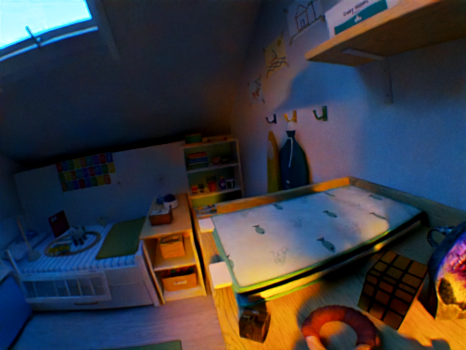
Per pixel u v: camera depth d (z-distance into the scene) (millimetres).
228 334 186
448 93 230
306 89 672
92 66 915
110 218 1728
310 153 731
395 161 382
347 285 224
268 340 172
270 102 979
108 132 1544
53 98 1002
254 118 1236
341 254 238
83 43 790
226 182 1904
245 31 969
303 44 616
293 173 791
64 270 1003
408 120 330
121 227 1532
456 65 200
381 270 170
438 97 252
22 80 778
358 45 292
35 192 1486
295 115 778
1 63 642
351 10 262
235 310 220
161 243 1233
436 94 254
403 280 147
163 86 1247
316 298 217
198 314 1105
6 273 816
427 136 293
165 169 1766
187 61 1097
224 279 249
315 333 156
